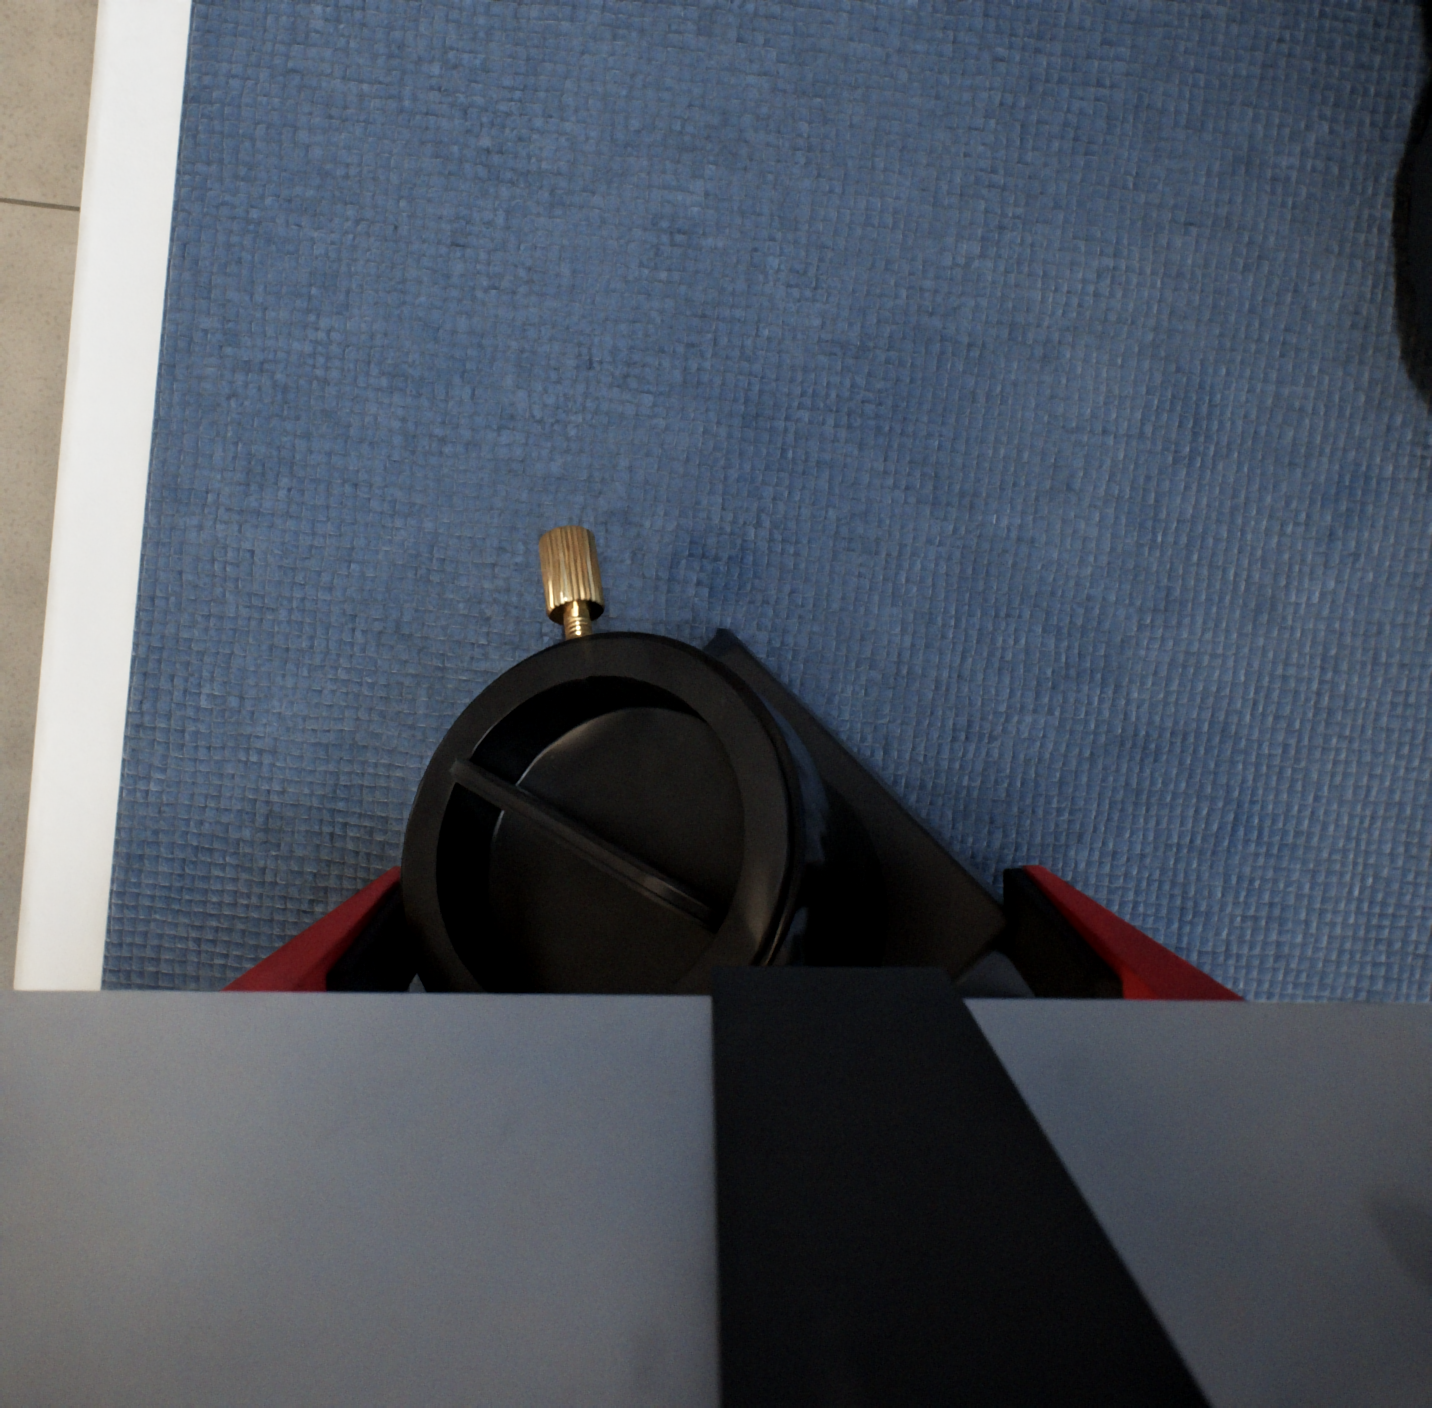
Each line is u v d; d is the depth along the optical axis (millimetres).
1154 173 161
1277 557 165
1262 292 162
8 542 756
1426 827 169
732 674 118
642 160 158
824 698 165
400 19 156
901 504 163
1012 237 161
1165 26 159
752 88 158
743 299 160
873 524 163
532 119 158
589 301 160
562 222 159
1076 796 167
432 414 160
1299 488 165
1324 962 170
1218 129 160
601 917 123
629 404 161
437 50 157
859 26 158
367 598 162
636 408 161
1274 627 166
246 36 156
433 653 162
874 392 162
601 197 159
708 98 158
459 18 156
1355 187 162
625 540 162
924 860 134
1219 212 161
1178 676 166
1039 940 119
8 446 751
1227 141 161
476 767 120
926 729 165
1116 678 166
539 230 159
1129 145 160
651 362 160
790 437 162
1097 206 161
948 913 130
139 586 161
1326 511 165
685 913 106
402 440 160
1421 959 170
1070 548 164
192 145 156
